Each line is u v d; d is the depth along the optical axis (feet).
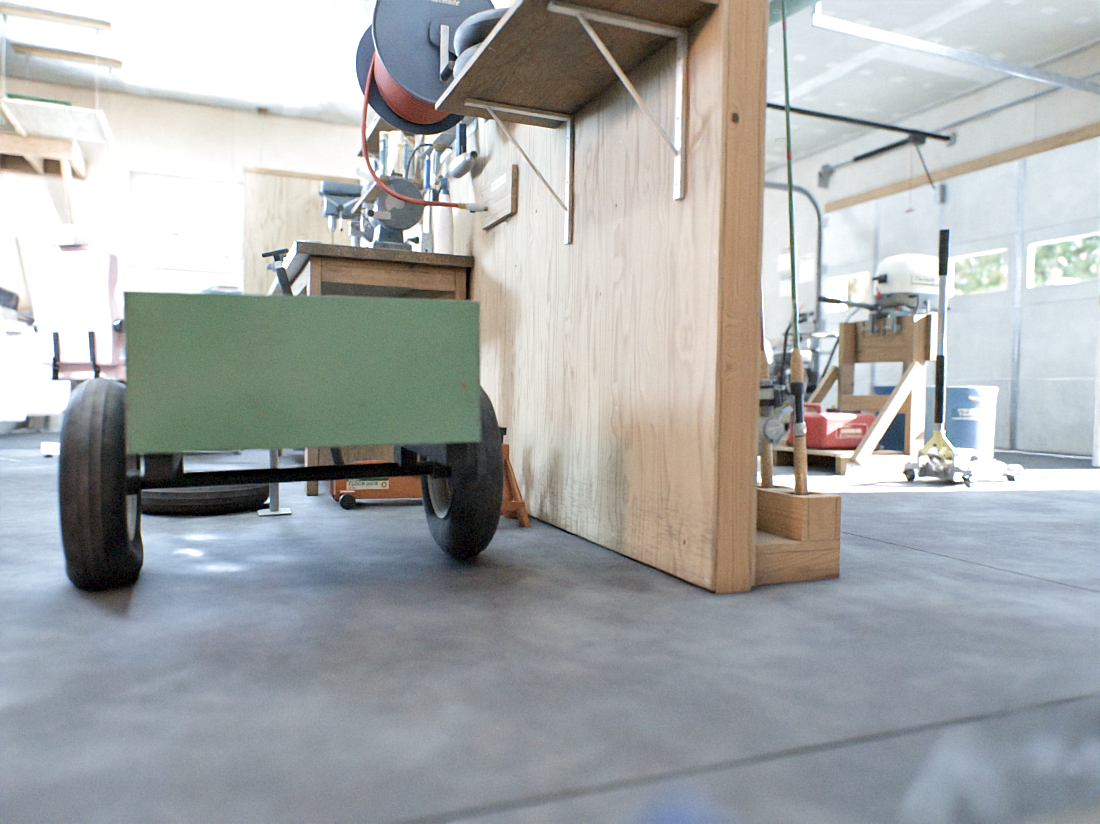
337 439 4.264
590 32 5.073
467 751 2.763
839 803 2.460
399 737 2.863
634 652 3.854
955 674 3.634
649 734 2.930
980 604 4.888
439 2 7.968
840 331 14.773
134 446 3.901
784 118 23.324
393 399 4.366
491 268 9.091
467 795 2.463
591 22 5.247
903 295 13.828
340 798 2.430
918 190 22.239
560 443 7.213
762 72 5.035
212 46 19.143
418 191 9.538
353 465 5.672
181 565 5.513
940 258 11.589
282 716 3.025
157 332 3.916
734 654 3.853
